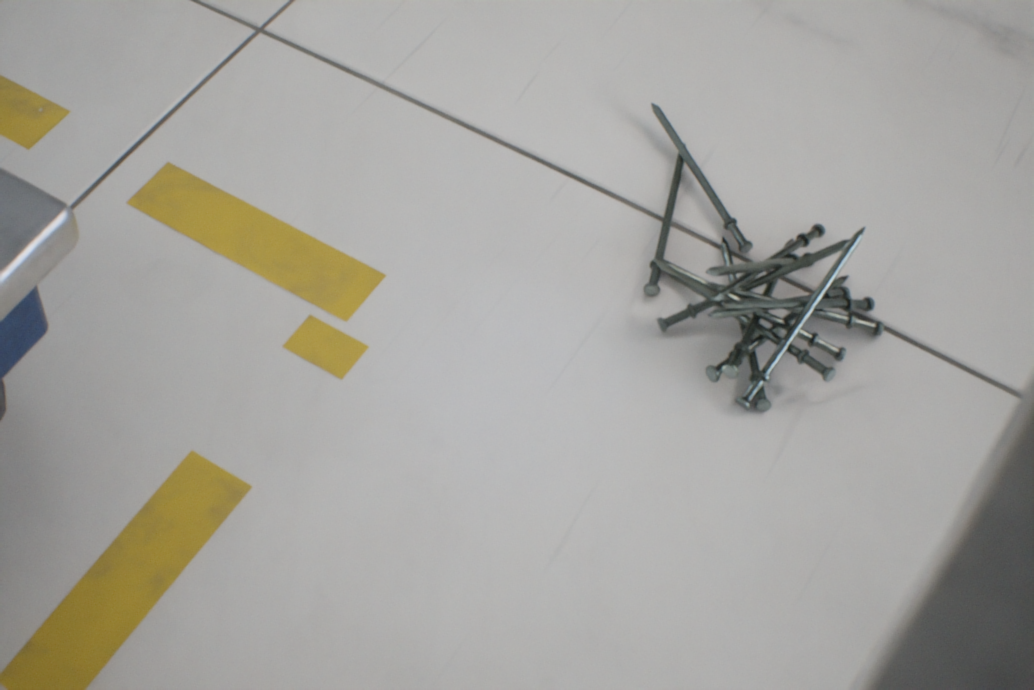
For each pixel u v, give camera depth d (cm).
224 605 55.0
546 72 72.7
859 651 55.0
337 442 59.5
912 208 68.6
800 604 56.1
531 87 72.0
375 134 69.6
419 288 64.3
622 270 65.5
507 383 61.6
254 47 72.9
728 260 65.5
